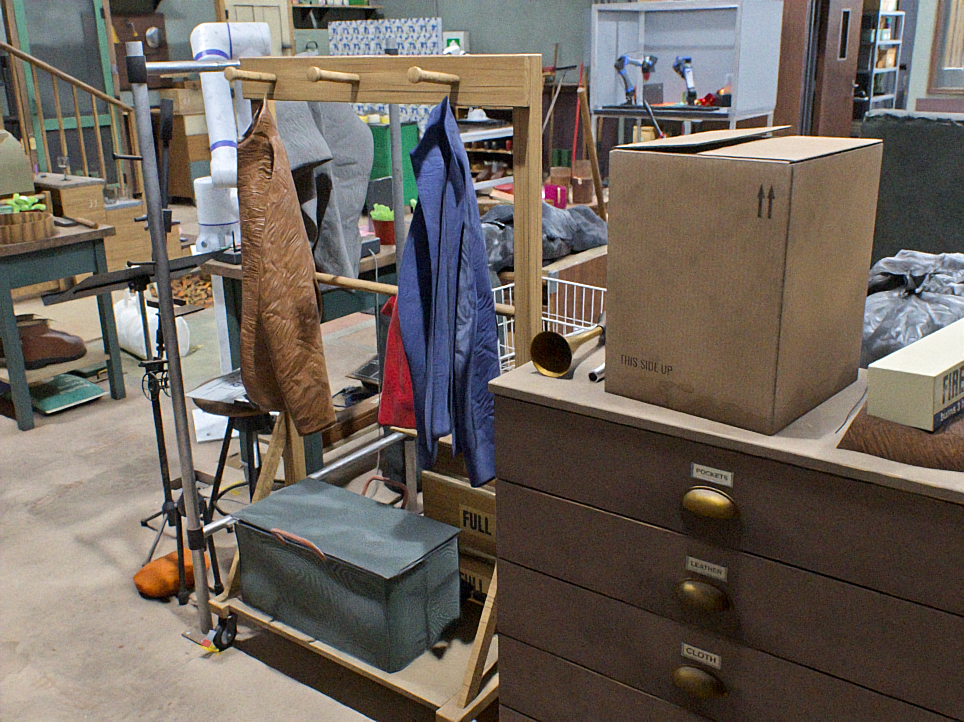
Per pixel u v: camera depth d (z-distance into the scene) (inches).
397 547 90.46
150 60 374.09
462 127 378.82
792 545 58.81
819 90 369.38
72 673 98.67
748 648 62.64
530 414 68.32
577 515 68.20
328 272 105.61
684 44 364.48
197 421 162.79
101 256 167.12
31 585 115.01
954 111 331.19
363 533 93.17
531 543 71.51
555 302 158.11
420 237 80.60
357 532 93.38
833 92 378.15
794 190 54.76
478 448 84.42
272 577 95.96
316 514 97.11
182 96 371.42
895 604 55.88
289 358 93.71
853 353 66.83
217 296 154.44
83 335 212.05
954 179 207.10
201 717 91.83
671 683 67.16
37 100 261.72
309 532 93.57
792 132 362.20
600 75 353.04
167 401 173.66
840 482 55.91
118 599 111.72
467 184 79.18
